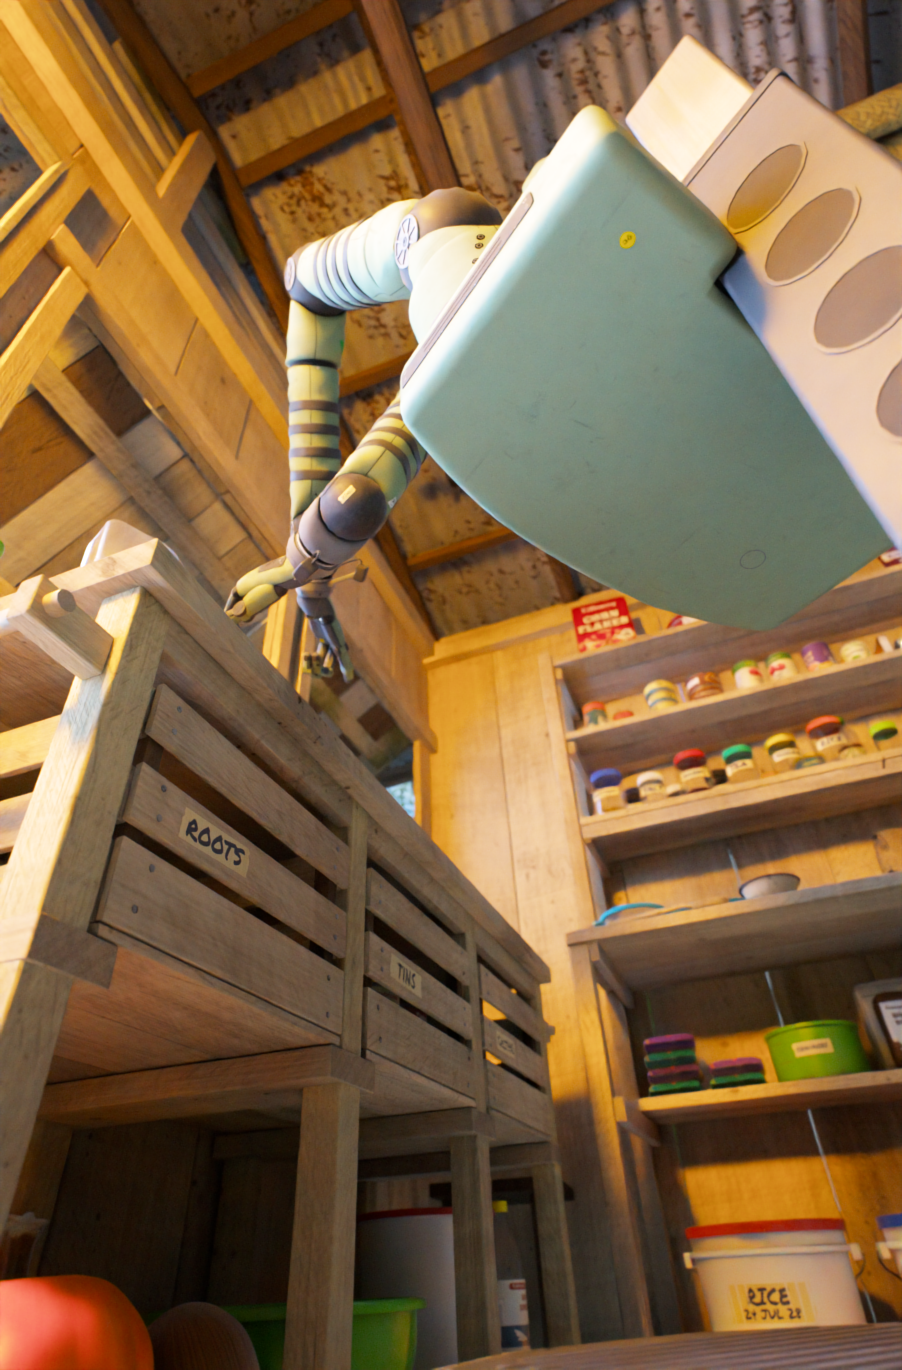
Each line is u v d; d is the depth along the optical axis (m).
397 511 2.939
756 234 0.552
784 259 0.515
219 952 0.641
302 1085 0.776
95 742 0.575
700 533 0.763
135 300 1.678
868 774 1.877
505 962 1.439
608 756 2.366
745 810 2.064
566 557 0.781
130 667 0.638
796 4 2.054
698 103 0.730
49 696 0.807
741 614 0.858
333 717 2.443
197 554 1.902
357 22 2.119
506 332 0.594
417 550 3.009
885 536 0.775
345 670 1.262
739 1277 1.293
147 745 0.644
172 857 1.110
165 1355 0.571
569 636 2.894
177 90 2.099
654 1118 1.747
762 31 2.083
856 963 1.883
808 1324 1.228
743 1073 1.682
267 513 1.958
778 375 0.631
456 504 2.908
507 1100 1.225
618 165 0.507
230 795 0.725
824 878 2.032
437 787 2.701
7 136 1.795
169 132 2.107
